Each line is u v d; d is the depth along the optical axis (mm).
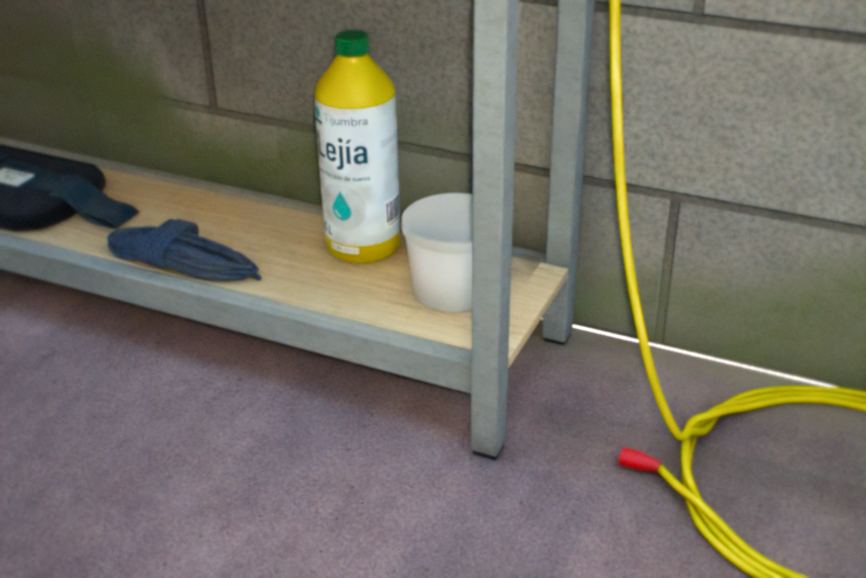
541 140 1264
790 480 1138
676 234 1252
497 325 1075
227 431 1217
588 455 1175
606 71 1189
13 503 1129
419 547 1069
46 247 1333
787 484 1133
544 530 1085
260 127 1425
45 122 1584
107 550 1073
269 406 1252
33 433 1220
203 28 1384
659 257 1276
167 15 1397
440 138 1319
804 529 1081
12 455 1191
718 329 1291
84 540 1085
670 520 1094
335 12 1293
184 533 1090
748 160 1173
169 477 1157
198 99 1445
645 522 1092
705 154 1190
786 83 1116
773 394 1242
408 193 1380
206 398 1266
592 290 1337
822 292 1213
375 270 1278
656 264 1283
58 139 1590
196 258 1266
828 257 1190
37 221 1355
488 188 1000
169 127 1489
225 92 1420
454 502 1119
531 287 1242
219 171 1491
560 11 1125
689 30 1130
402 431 1212
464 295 1188
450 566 1048
